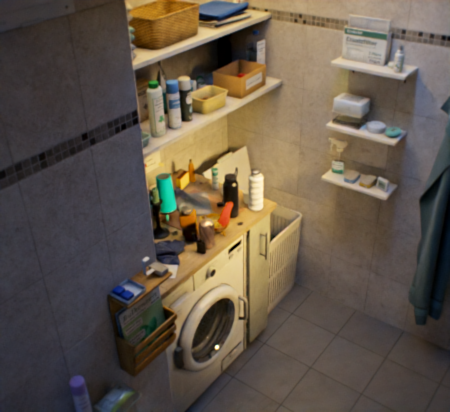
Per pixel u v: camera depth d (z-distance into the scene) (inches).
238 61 115.87
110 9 61.08
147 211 77.41
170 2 100.31
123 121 68.13
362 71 99.13
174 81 93.49
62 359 72.99
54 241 65.29
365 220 120.89
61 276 68.03
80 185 65.78
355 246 125.87
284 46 113.47
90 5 58.79
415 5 94.22
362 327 129.60
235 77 106.80
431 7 92.80
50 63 57.10
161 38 91.39
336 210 124.50
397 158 109.37
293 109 119.18
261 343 126.11
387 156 110.55
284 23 111.06
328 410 110.64
